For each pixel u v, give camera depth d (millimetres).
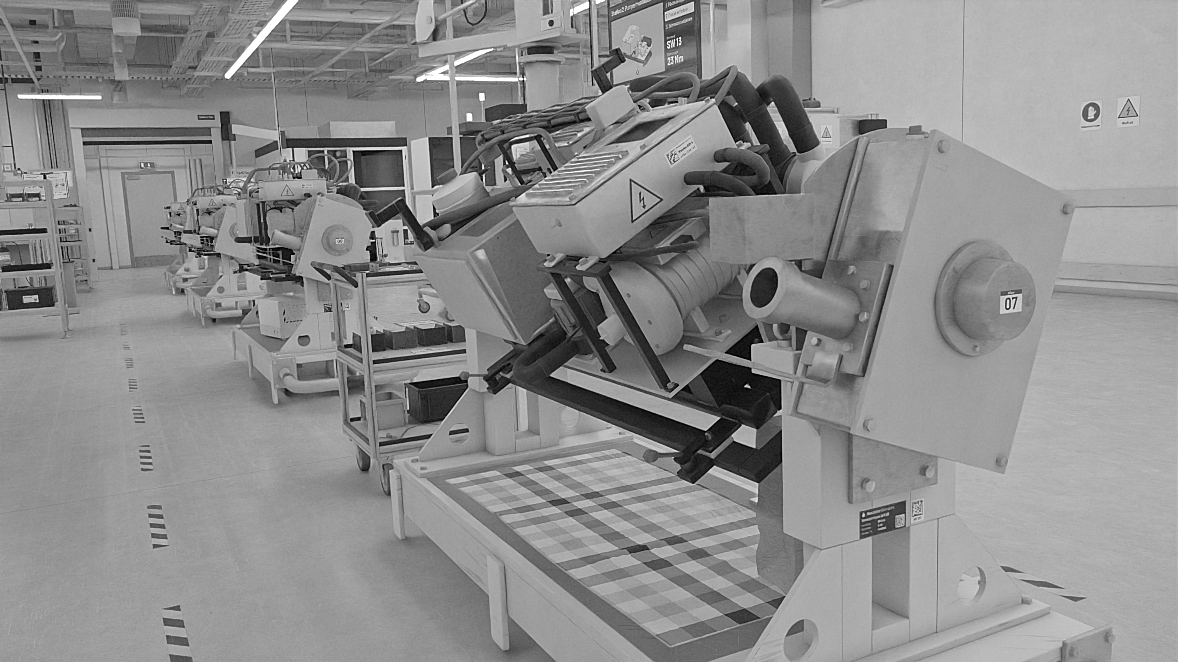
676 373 1781
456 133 10362
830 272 1446
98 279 16772
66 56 16307
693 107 1777
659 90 2402
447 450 3050
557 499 2614
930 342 1386
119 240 20566
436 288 2569
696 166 1749
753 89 1924
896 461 1602
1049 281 1494
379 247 14773
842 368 1373
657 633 1789
